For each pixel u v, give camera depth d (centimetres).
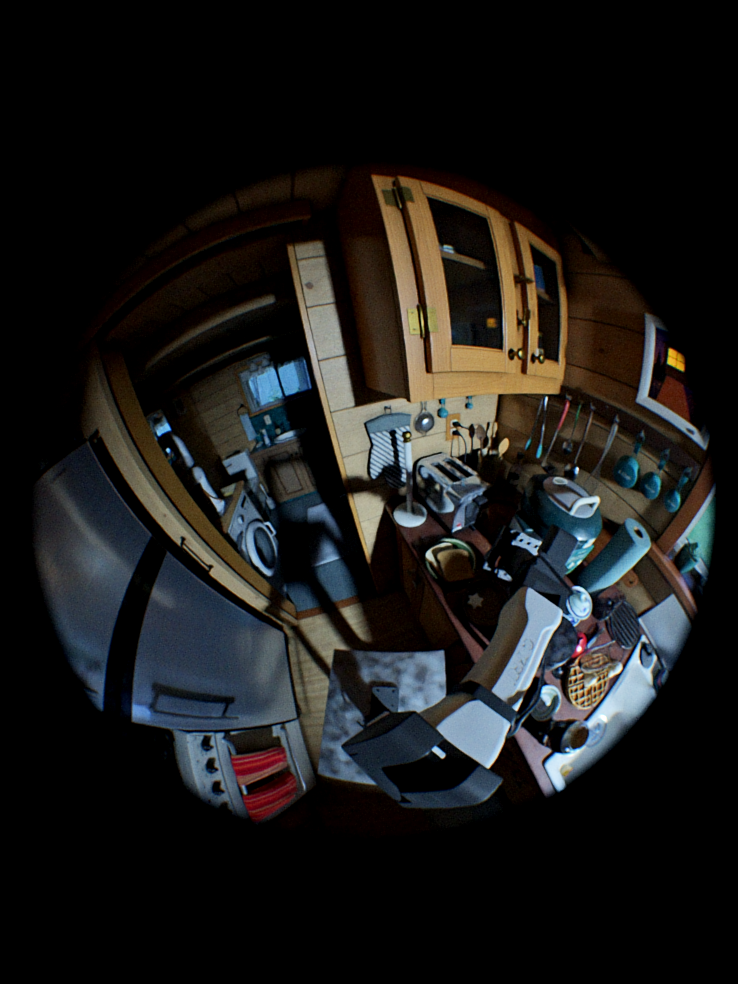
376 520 92.5
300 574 167.3
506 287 18.5
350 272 28.5
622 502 29.9
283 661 91.3
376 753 6.5
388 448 67.9
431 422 65.8
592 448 37.7
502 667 10.0
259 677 63.6
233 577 79.1
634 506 25.4
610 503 34.7
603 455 32.5
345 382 52.8
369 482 78.2
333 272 30.2
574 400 37.3
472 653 37.5
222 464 227.1
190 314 39.1
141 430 38.0
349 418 60.4
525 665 9.5
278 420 224.6
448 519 65.8
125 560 27.3
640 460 21.1
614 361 18.2
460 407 69.1
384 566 120.0
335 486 264.7
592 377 28.0
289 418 223.5
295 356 186.3
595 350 22.2
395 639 115.8
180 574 50.1
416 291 20.2
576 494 36.3
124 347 23.5
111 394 20.4
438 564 56.8
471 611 45.9
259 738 39.3
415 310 22.4
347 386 53.8
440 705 8.9
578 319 21.2
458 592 51.5
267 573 125.3
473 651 37.8
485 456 84.4
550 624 12.3
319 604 143.2
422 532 71.3
